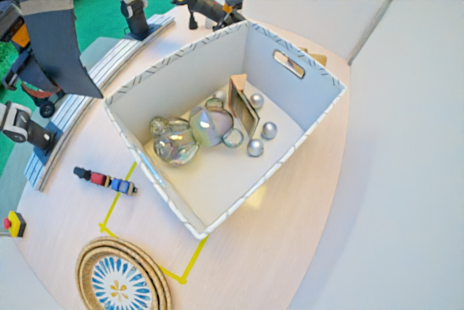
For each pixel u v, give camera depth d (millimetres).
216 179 425
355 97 495
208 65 392
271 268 365
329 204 418
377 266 175
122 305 296
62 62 133
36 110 1411
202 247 379
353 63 581
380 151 291
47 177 399
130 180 422
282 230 396
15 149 1228
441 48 113
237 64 471
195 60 349
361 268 206
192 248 377
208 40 323
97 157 438
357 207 304
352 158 405
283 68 387
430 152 150
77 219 377
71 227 367
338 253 289
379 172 274
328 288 252
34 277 277
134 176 426
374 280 164
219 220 203
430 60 151
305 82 365
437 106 141
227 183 423
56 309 246
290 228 398
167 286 313
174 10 708
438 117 138
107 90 518
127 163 437
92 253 309
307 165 452
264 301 336
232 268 365
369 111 382
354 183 353
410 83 218
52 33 97
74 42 116
